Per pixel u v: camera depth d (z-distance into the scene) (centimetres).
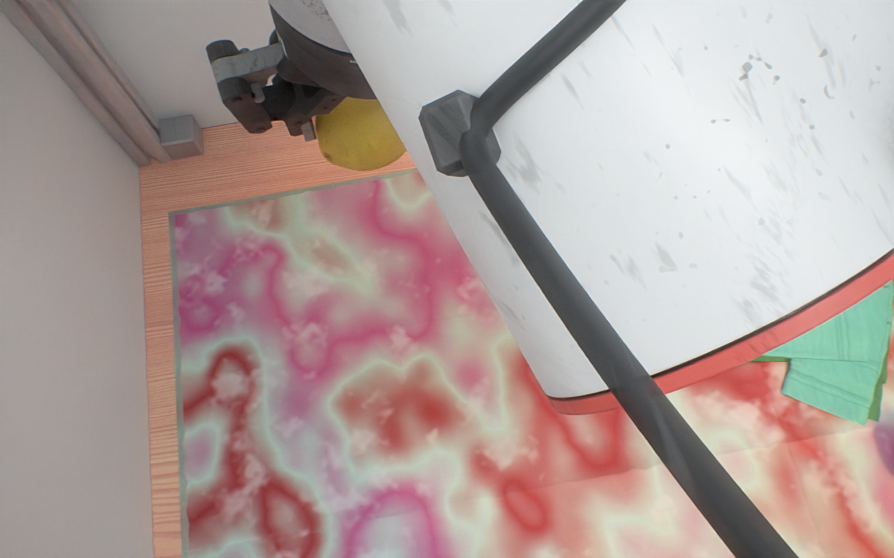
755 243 10.9
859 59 11.5
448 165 11.5
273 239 62.4
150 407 58.0
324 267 61.3
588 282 11.8
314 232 62.5
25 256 43.9
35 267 44.9
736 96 10.9
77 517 44.5
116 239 57.7
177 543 54.4
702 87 10.9
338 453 56.1
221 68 30.3
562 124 11.3
